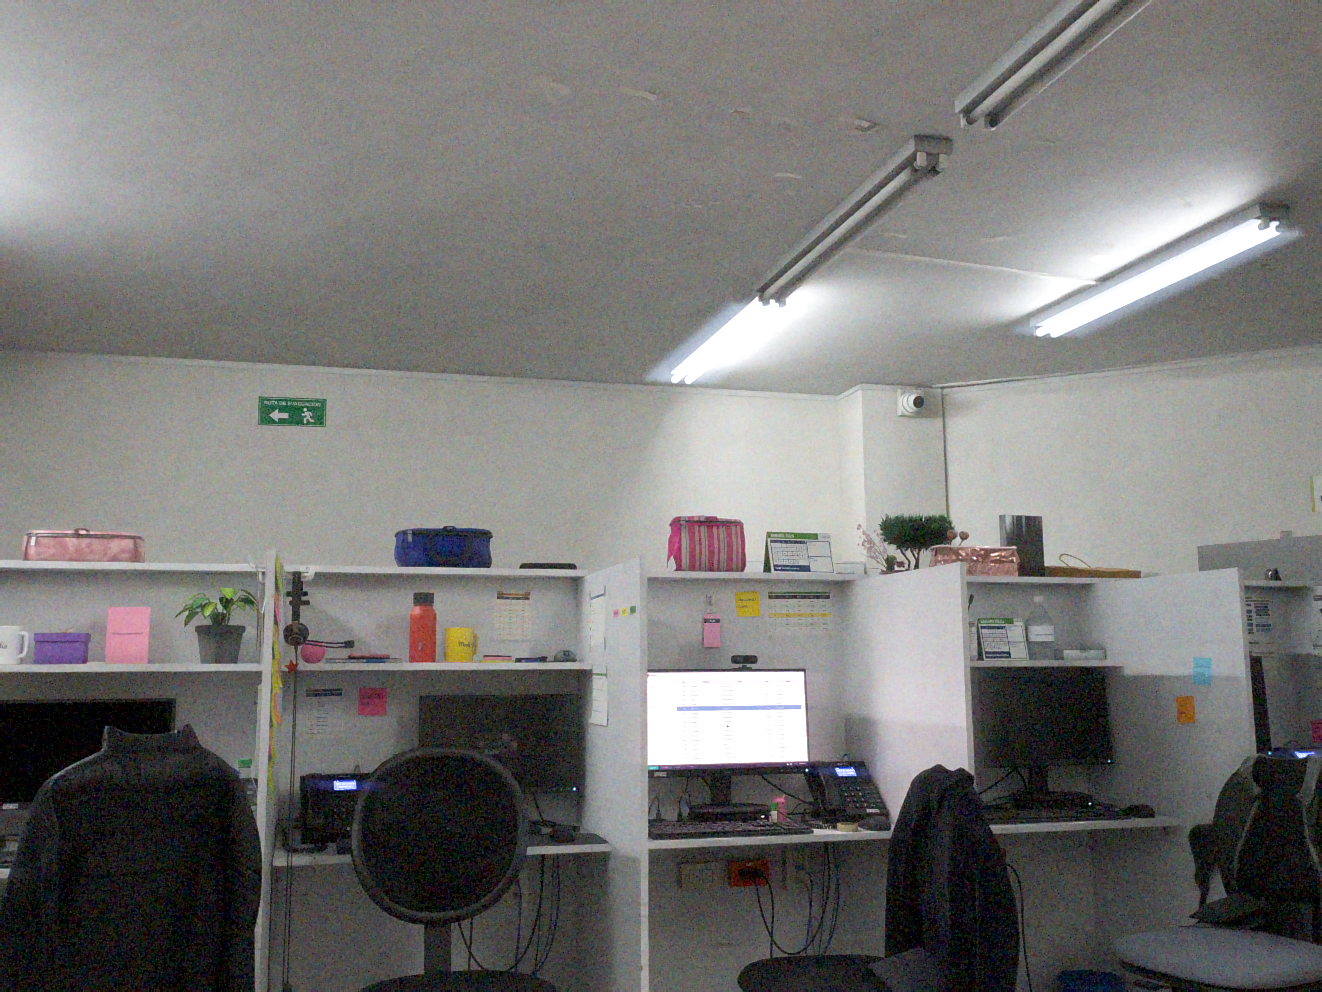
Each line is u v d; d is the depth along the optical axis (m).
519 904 3.302
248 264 4.085
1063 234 3.846
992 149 3.212
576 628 3.566
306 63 2.736
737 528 3.679
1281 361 5.267
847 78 2.821
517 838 2.847
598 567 5.656
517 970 3.389
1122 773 3.756
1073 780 3.918
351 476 5.421
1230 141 3.170
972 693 3.868
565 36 2.626
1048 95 2.910
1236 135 3.134
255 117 3.001
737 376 5.689
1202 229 3.808
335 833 3.072
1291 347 5.222
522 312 4.652
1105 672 3.854
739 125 3.062
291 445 5.372
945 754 3.130
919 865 2.932
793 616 3.746
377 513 5.428
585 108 2.964
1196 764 3.438
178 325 4.798
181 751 2.362
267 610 2.640
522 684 3.502
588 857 3.320
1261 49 2.697
